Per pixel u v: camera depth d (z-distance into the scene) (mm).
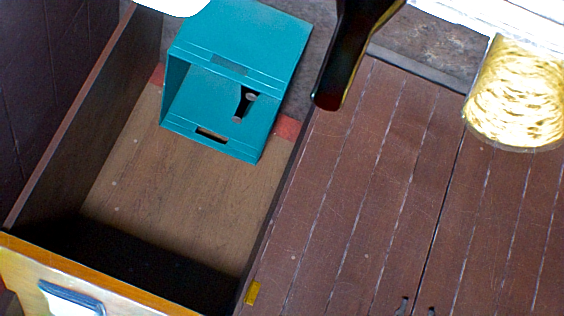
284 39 2160
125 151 2482
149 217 2406
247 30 2150
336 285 1796
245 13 2172
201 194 2468
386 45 2165
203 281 2354
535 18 405
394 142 1980
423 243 1880
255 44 2136
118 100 2277
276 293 1764
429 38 2080
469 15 401
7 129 1912
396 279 1829
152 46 2436
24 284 1878
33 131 2119
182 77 2484
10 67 1764
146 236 2380
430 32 2059
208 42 2112
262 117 2519
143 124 2532
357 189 1907
